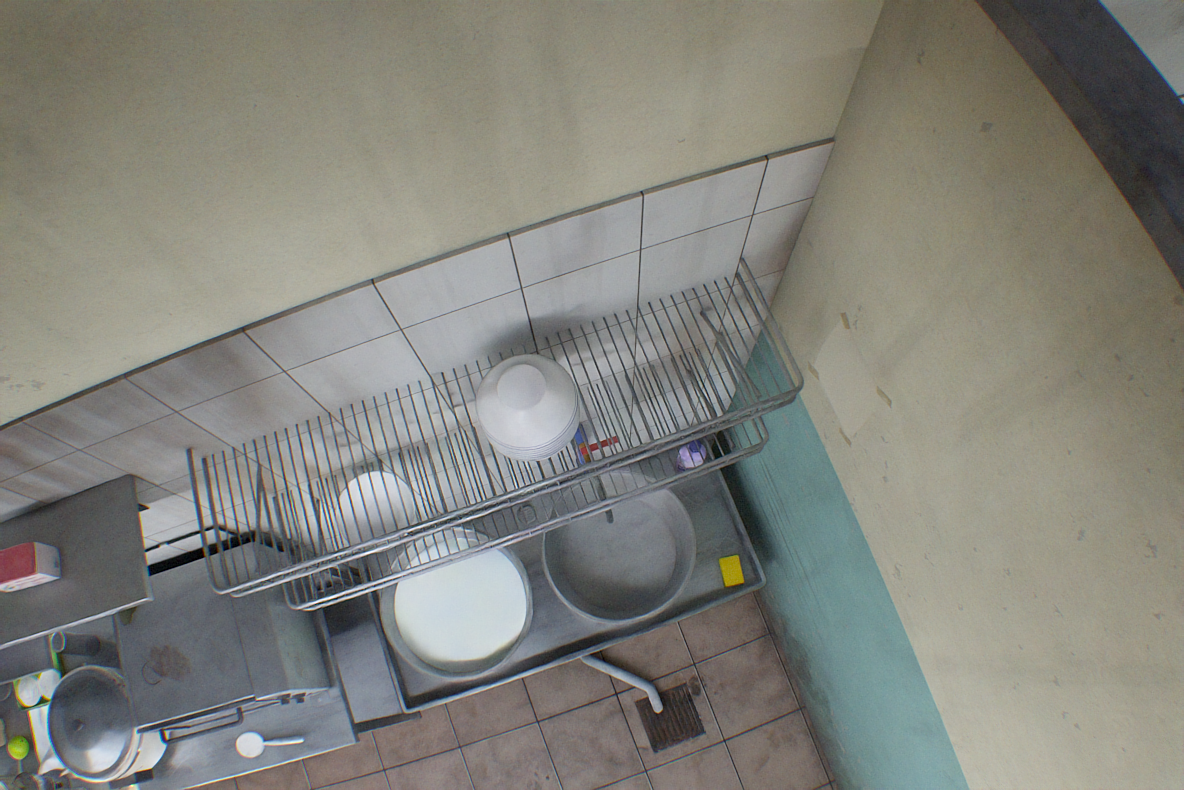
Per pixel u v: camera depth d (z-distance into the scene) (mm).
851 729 2048
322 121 720
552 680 2582
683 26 783
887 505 1361
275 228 838
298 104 686
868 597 1605
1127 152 561
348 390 1266
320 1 589
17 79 507
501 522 2291
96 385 957
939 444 1100
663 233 1174
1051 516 862
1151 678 726
